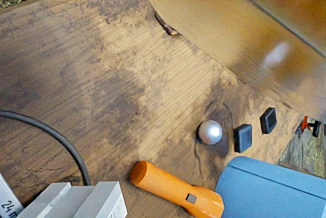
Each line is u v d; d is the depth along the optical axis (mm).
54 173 266
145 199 361
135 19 316
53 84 256
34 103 245
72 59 267
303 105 56
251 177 454
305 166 3523
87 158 291
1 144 229
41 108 250
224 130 485
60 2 252
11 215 230
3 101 227
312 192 382
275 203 399
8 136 232
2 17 219
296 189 398
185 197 361
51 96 256
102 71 293
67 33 260
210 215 389
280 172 444
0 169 231
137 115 335
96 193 231
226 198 461
